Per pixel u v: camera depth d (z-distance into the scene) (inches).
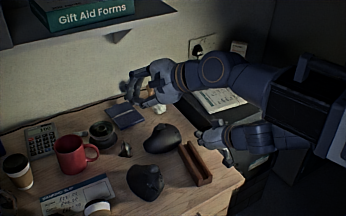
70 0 30.21
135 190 33.53
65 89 43.09
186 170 36.88
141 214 32.17
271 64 62.73
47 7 28.63
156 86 22.04
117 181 35.35
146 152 38.97
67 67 41.37
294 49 56.63
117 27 31.58
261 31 59.57
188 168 36.54
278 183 70.96
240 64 18.33
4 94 38.71
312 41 52.83
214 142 28.78
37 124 42.52
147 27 44.69
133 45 45.10
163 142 38.26
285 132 24.00
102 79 45.49
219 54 18.82
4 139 40.07
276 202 66.94
